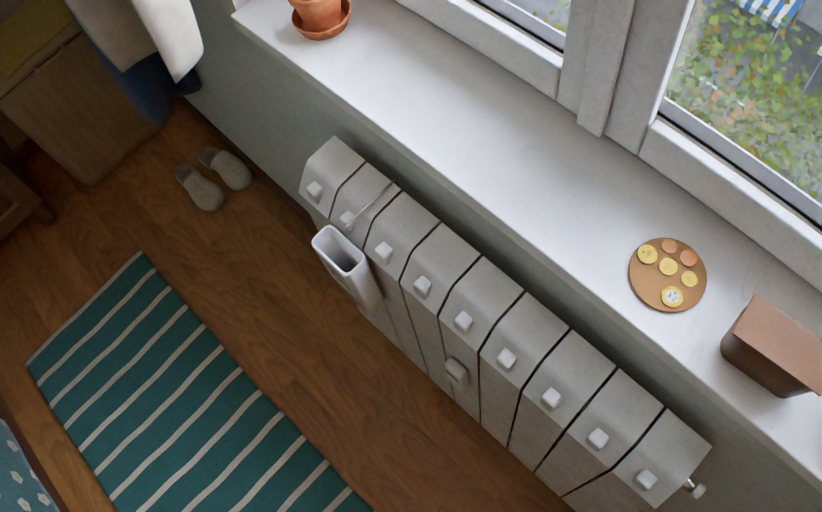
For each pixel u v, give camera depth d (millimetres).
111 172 2016
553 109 813
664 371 730
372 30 910
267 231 1846
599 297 694
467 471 1491
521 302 828
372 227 916
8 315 1811
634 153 729
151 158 2021
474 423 1542
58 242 1913
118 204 1952
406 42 892
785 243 626
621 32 585
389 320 1250
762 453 674
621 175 759
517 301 860
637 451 735
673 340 662
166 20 792
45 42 1555
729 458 759
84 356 1718
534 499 1445
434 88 848
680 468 713
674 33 548
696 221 722
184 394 1640
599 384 770
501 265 901
